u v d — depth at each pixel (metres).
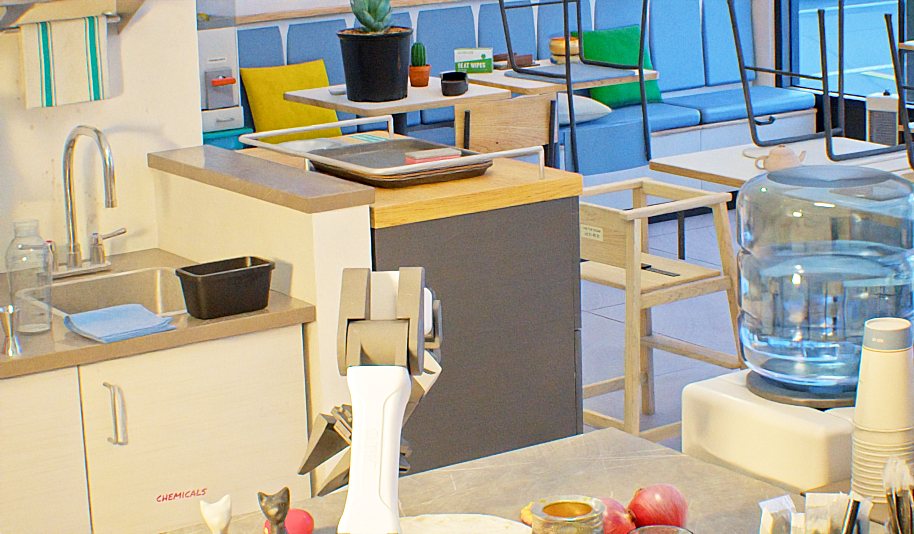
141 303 4.273
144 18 4.391
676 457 2.997
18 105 4.267
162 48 4.425
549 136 7.311
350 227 3.964
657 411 6.365
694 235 8.752
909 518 2.089
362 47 7.470
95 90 4.275
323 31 8.417
